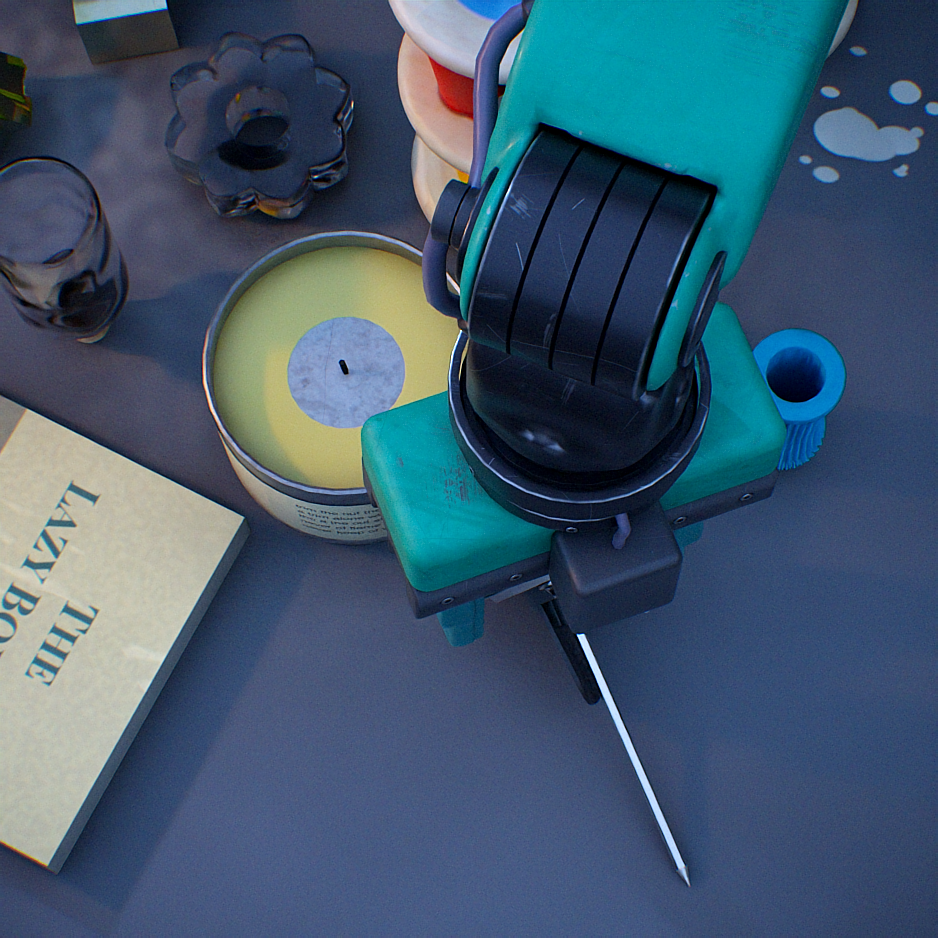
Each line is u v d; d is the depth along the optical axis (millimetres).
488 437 669
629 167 592
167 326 878
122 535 838
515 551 699
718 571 846
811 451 837
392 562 851
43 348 877
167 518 839
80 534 838
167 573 833
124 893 821
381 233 819
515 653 840
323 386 817
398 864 821
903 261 877
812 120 894
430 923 815
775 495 853
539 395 628
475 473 686
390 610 846
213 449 864
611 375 592
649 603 715
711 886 816
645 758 828
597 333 584
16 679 824
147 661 825
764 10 582
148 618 829
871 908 812
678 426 670
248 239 887
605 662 838
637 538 694
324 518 820
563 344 590
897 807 821
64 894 821
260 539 854
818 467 856
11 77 878
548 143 592
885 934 809
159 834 826
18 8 916
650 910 814
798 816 821
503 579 720
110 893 821
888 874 815
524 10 607
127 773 832
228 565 847
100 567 835
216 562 834
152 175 895
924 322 870
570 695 835
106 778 825
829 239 880
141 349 876
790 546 848
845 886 814
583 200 582
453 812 825
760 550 848
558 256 580
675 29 585
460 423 665
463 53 728
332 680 839
